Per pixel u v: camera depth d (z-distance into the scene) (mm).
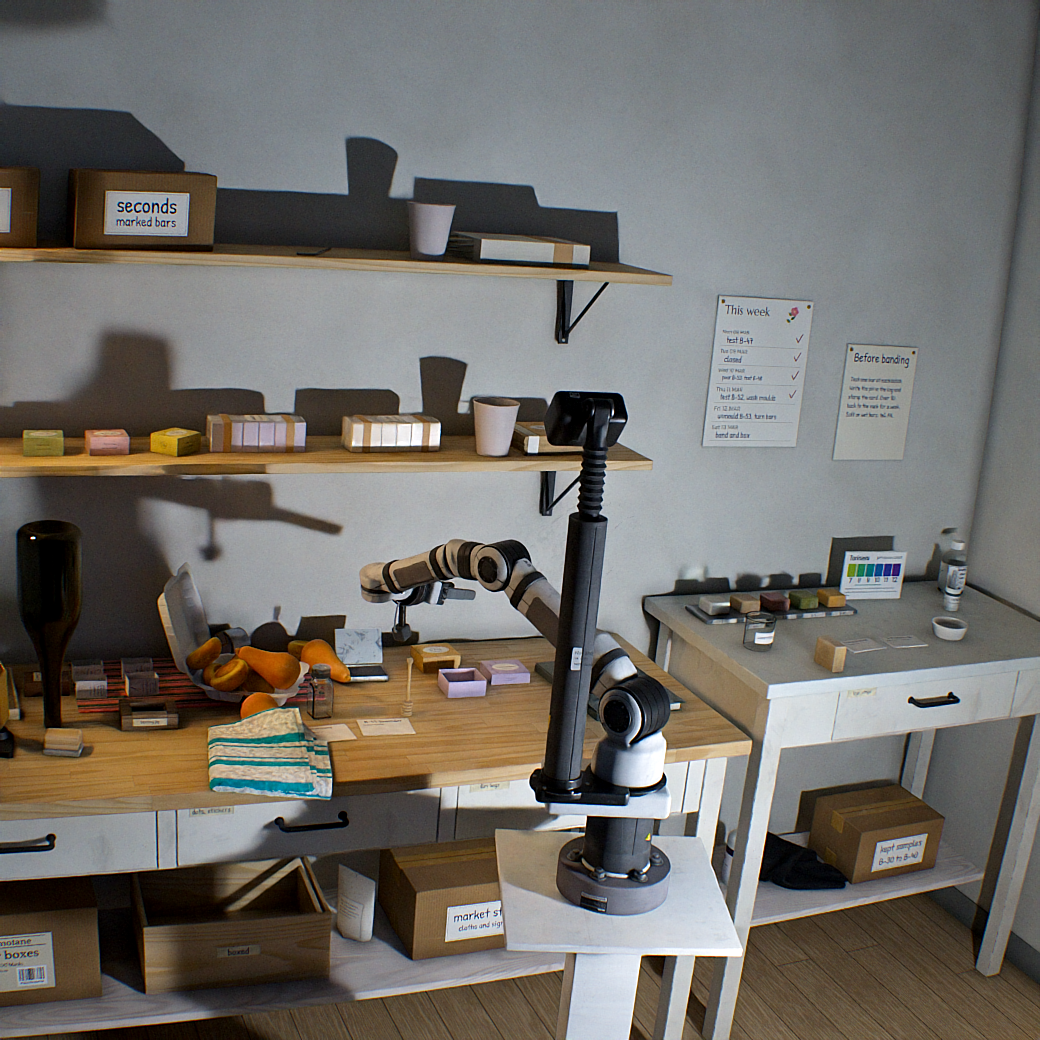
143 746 2246
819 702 2672
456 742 2392
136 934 2557
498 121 2617
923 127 2997
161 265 2446
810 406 3076
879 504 3230
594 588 1826
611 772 1917
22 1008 2329
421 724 2453
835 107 2895
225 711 2421
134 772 2150
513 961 2677
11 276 2344
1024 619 3093
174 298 2471
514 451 2650
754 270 2925
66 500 2492
